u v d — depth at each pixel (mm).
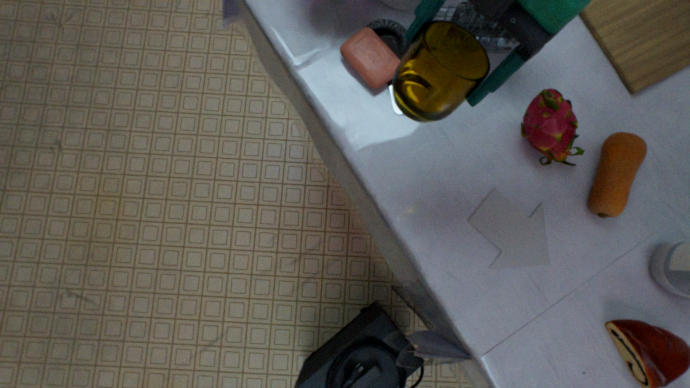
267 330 1269
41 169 1325
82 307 1259
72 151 1339
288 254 1310
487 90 371
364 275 1308
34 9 1417
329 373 958
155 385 1230
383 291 1302
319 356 1131
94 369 1230
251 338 1263
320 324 1278
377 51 607
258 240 1314
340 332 1238
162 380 1233
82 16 1420
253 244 1311
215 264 1296
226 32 1430
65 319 1251
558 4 287
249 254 1305
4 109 1354
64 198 1312
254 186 1342
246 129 1374
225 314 1272
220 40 1424
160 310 1266
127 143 1350
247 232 1317
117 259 1287
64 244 1288
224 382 1239
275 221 1326
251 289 1288
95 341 1244
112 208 1313
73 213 1306
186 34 1423
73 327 1248
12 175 1318
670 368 525
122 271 1281
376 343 982
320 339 1270
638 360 540
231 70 1407
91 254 1286
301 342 1267
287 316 1278
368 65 603
